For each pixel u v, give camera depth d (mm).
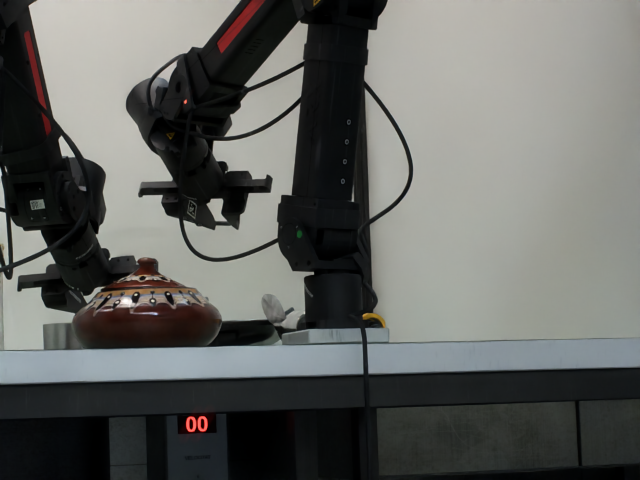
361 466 2630
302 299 2674
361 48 1712
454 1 2387
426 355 1678
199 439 2824
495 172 2256
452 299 2392
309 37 1717
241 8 1805
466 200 2346
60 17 2590
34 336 2520
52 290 1963
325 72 1695
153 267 1778
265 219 2668
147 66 2629
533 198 2147
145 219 2600
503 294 2231
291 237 1702
